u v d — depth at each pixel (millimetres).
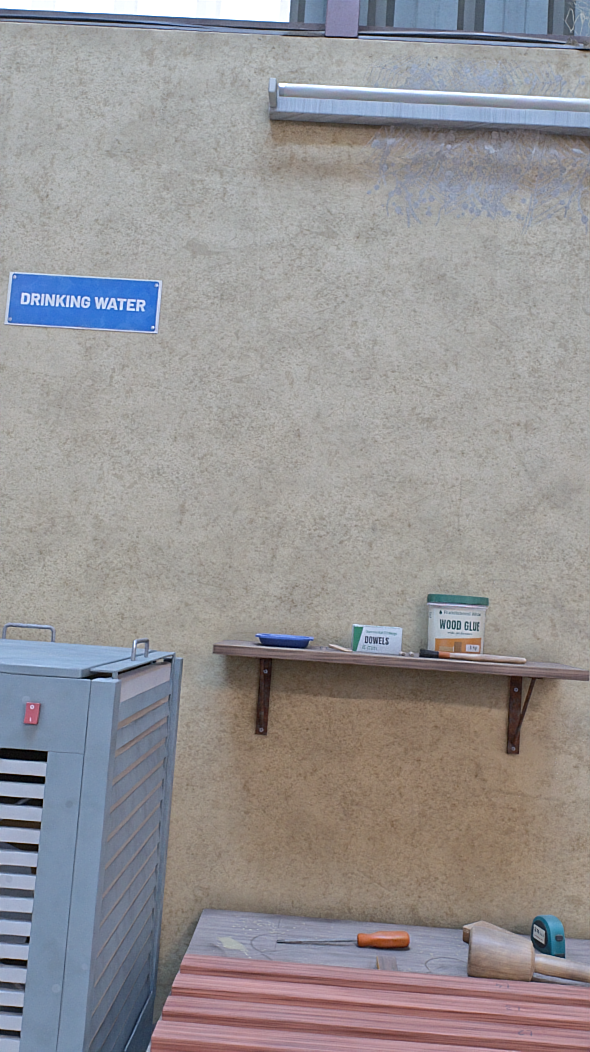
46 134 1907
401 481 1809
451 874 1727
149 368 1848
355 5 1920
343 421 1825
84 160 1899
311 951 1540
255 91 1905
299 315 1851
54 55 1926
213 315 1856
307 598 1790
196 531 1810
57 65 1923
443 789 1744
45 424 1841
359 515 1804
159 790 1617
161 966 1723
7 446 1838
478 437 1815
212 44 1919
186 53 1918
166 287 1865
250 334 1850
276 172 1885
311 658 1579
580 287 1842
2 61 1928
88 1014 1138
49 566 1810
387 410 1825
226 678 1777
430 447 1815
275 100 1838
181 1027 1146
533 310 1839
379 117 1859
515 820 1734
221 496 1816
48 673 1171
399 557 1793
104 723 1162
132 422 1837
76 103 1913
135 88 1913
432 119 1854
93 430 1837
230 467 1822
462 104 1811
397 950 1572
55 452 1834
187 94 1909
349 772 1752
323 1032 1184
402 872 1730
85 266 1874
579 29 2007
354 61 1906
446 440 1816
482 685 1763
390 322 1845
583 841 1727
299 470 1817
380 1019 1208
